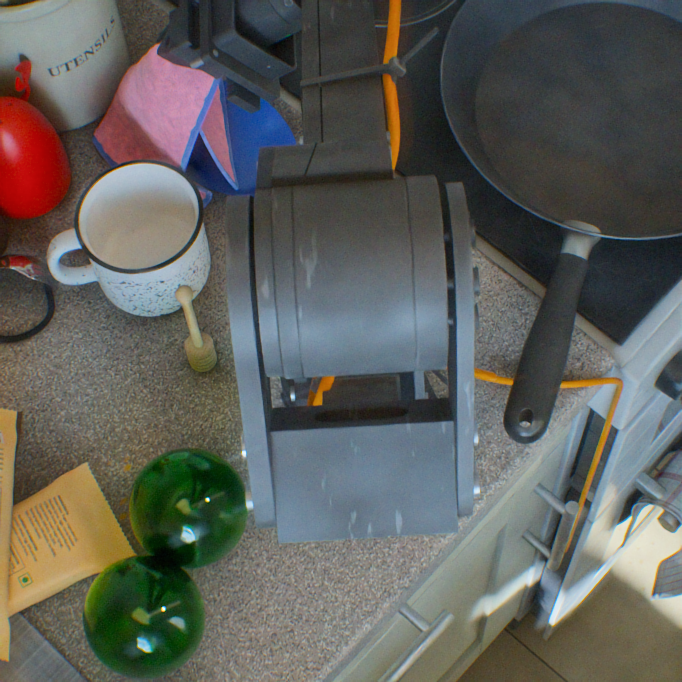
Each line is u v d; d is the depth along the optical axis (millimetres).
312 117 573
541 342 985
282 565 994
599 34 1174
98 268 1028
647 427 1225
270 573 992
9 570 972
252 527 1006
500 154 1129
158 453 1031
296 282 485
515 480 1039
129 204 1078
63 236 1027
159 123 1029
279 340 492
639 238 1043
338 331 491
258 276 486
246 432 521
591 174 1119
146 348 1066
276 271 485
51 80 1083
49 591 975
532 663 1870
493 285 1077
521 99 1150
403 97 1160
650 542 1931
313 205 494
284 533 551
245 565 995
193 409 1044
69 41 1054
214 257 1095
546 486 1306
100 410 1047
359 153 528
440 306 487
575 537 1452
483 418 1033
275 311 488
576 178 1118
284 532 551
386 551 996
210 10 916
